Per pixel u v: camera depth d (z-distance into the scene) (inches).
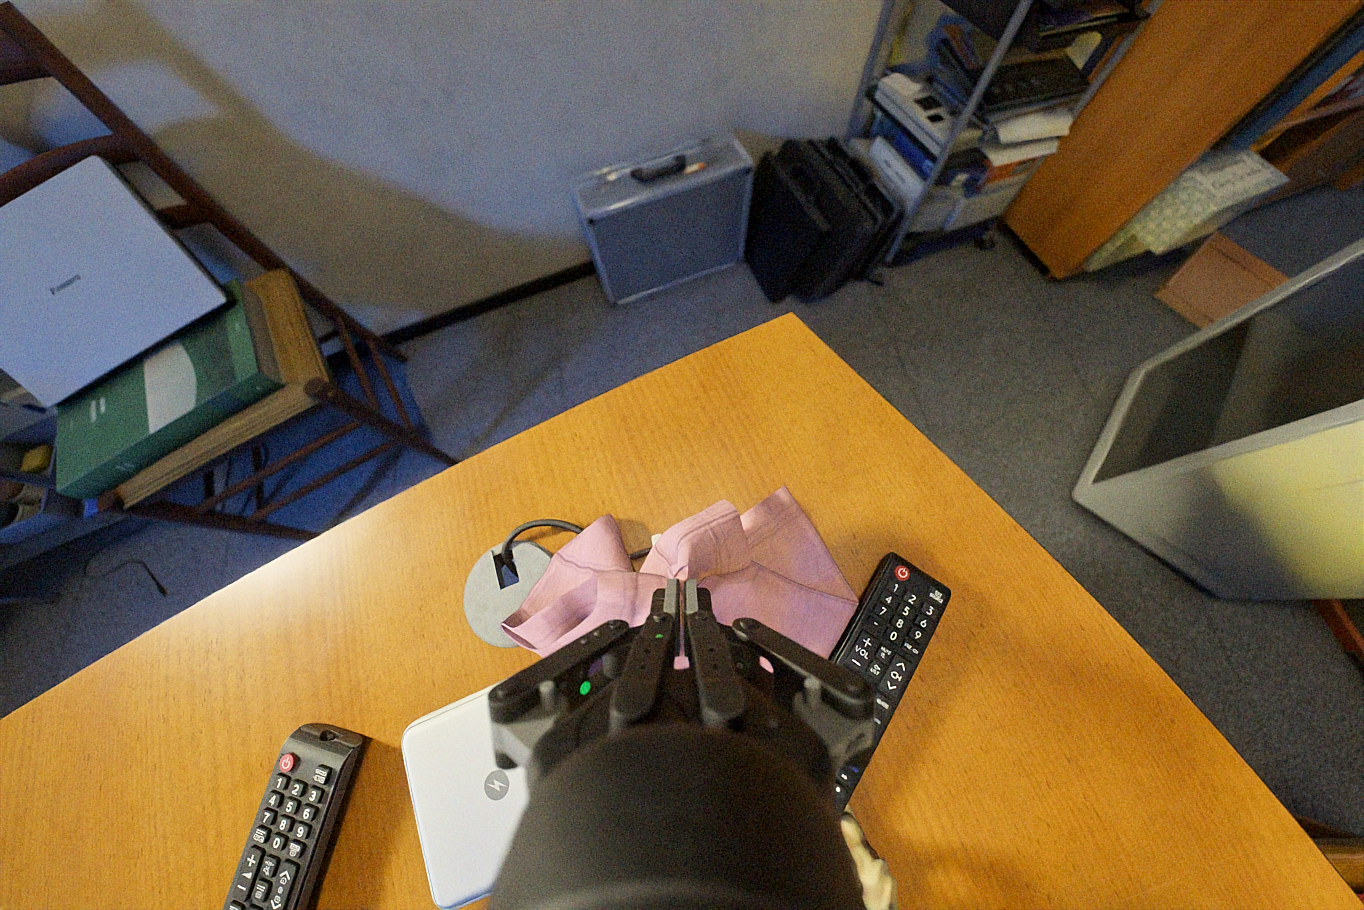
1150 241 38.48
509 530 11.75
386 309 45.79
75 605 40.80
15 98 21.16
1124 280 48.20
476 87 31.14
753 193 47.70
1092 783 8.86
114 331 24.94
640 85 35.40
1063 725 9.32
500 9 27.55
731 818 2.48
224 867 9.11
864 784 9.18
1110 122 36.25
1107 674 9.62
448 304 48.53
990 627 10.18
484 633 10.68
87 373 24.98
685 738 3.06
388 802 9.51
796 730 4.34
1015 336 46.10
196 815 9.52
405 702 10.29
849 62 39.94
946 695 9.71
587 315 50.26
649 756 2.91
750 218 48.98
